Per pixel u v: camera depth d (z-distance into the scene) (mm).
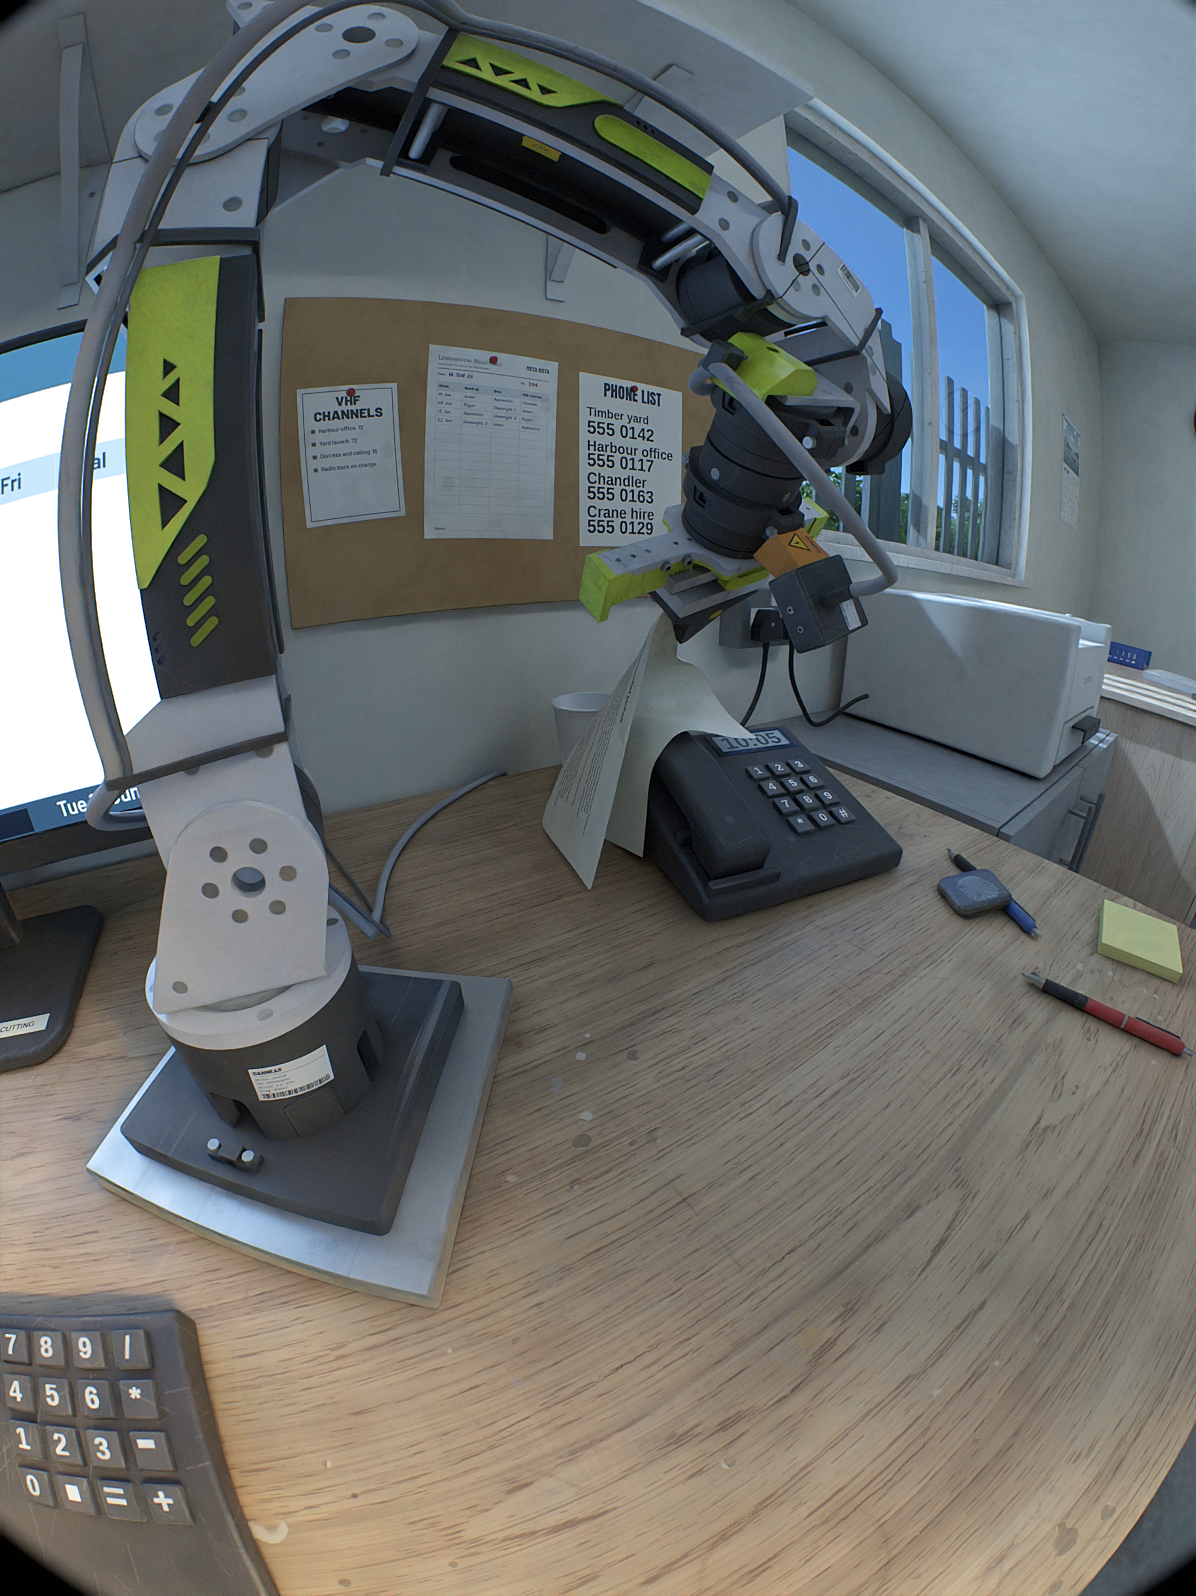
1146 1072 210
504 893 422
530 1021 301
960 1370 105
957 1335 120
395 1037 245
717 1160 217
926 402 1002
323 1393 103
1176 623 1655
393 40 68
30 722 215
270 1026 166
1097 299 1174
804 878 402
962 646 727
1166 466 1470
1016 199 830
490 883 435
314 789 212
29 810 226
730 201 155
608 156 125
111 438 195
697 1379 124
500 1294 156
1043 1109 211
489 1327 142
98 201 188
